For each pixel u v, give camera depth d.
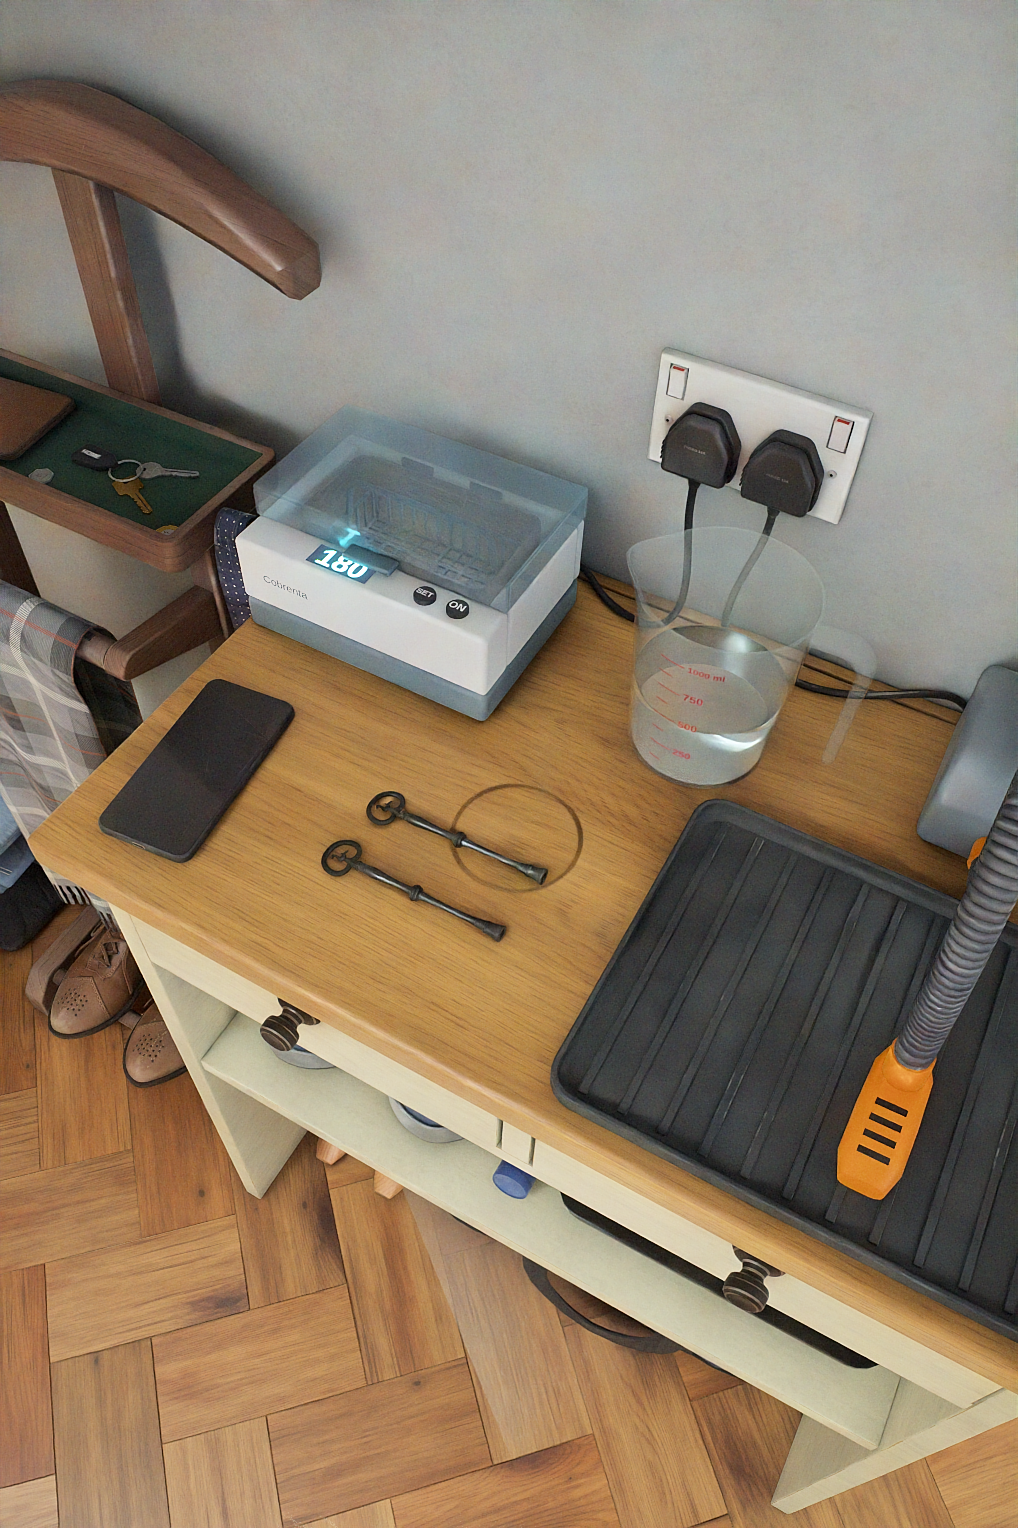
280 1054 1.030
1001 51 0.546
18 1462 1.176
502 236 0.762
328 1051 0.824
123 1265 1.309
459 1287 1.306
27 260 1.017
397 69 0.713
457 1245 1.336
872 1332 0.686
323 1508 1.161
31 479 0.904
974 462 0.706
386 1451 1.197
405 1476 1.182
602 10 0.627
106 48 0.811
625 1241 0.937
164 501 0.925
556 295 0.773
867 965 0.702
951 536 0.751
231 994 0.846
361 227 0.813
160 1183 1.372
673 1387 1.244
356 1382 1.239
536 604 0.809
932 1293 0.571
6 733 1.065
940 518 0.745
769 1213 0.601
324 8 0.708
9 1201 1.351
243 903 0.723
